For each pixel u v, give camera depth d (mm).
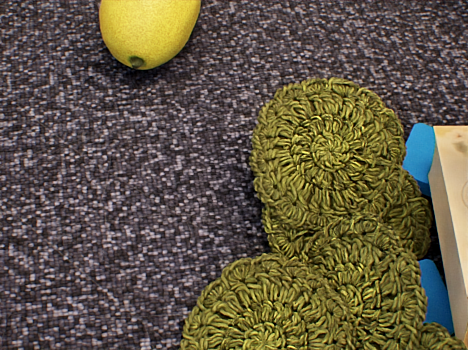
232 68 668
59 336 533
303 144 574
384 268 490
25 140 618
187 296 554
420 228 578
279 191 559
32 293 549
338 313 495
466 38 702
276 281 521
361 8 715
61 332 534
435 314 533
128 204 592
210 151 621
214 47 680
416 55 688
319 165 570
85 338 533
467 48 695
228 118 640
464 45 697
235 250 575
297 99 584
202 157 618
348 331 487
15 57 663
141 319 543
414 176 595
